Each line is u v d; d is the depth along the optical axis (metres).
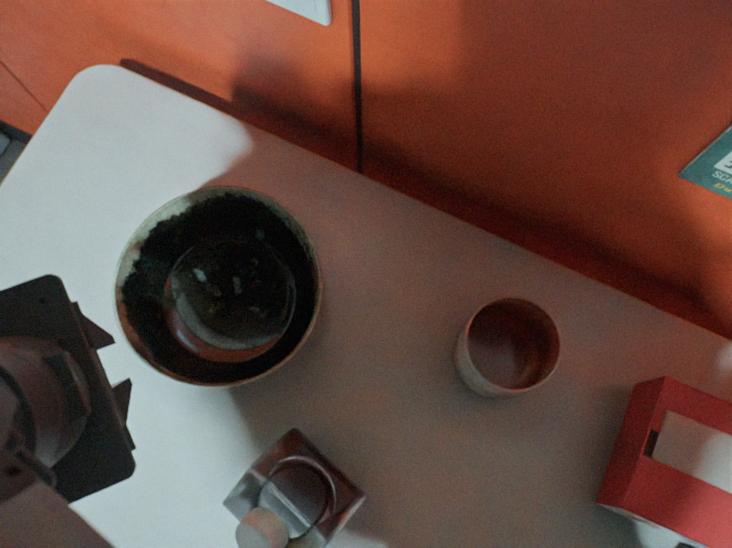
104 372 0.327
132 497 0.591
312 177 0.668
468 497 0.590
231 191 0.587
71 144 0.678
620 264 0.659
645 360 0.620
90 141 0.679
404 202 0.661
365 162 0.719
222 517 0.586
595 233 0.623
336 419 0.607
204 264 0.633
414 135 0.611
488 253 0.647
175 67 0.720
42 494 0.163
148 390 0.615
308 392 0.614
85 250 0.649
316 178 0.668
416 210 0.659
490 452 0.600
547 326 0.568
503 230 0.716
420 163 0.659
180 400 0.612
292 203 0.661
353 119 0.639
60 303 0.309
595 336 0.626
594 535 0.582
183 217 0.601
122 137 0.680
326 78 0.588
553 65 0.433
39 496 0.160
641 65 0.397
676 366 0.619
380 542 0.581
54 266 0.645
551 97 0.465
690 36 0.360
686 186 0.488
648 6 0.355
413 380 0.616
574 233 0.644
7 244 0.651
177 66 0.715
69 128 0.682
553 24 0.399
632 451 0.554
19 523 0.142
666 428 0.541
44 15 0.757
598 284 0.639
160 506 0.589
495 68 0.464
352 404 0.611
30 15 0.776
